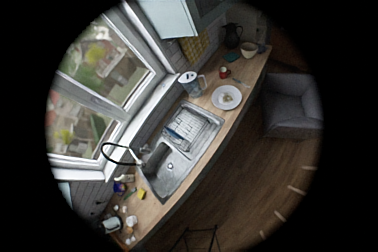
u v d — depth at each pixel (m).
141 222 0.737
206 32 0.755
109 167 0.838
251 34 0.895
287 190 0.965
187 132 0.883
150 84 0.853
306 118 0.667
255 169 1.258
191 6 0.305
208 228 1.186
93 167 0.782
